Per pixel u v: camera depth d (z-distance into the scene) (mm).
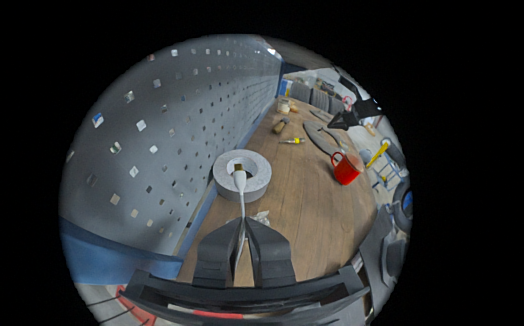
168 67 60
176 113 123
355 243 259
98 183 66
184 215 261
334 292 51
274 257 68
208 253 70
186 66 78
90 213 63
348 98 9083
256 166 306
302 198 321
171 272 207
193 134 181
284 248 68
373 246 215
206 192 1328
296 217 296
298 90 975
